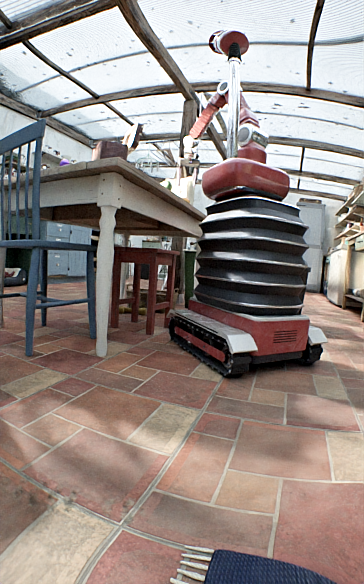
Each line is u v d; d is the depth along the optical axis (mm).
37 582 235
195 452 568
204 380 980
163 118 3665
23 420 592
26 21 1630
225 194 1180
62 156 4043
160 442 597
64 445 533
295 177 4927
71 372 935
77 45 1887
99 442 568
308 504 389
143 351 1252
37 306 1052
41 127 891
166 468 508
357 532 309
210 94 2721
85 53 2024
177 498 422
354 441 582
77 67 2276
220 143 3872
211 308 1286
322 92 2194
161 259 1564
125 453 542
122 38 1821
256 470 508
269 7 1380
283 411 769
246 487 455
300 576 252
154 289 1518
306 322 1107
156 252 1477
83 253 4308
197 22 1583
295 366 1170
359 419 694
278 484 459
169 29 1691
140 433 626
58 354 1095
